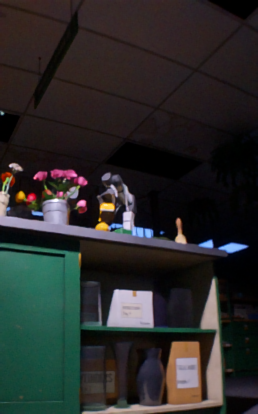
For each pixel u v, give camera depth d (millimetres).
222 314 5730
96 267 2090
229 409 2112
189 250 1770
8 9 2463
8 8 2455
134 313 1664
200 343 1884
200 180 4977
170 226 6800
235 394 2898
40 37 2724
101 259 1919
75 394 1419
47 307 1485
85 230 1592
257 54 2708
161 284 2280
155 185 5187
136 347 2111
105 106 3543
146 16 2477
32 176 5026
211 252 1820
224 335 5330
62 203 1682
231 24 2453
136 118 3708
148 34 2643
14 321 1423
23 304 1454
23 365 1389
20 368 1381
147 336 2064
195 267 1999
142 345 2128
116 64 2983
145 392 1620
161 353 1776
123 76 3121
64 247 1574
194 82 3128
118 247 1705
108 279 2166
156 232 5178
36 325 1449
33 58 2947
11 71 3100
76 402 1411
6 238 1494
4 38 2735
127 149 4281
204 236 7308
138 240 1676
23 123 3853
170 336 2084
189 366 1692
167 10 2405
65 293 1519
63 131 3983
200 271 1956
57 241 1570
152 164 4598
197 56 2819
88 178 5047
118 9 2435
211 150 4218
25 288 1474
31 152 4423
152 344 2154
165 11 2416
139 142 4136
